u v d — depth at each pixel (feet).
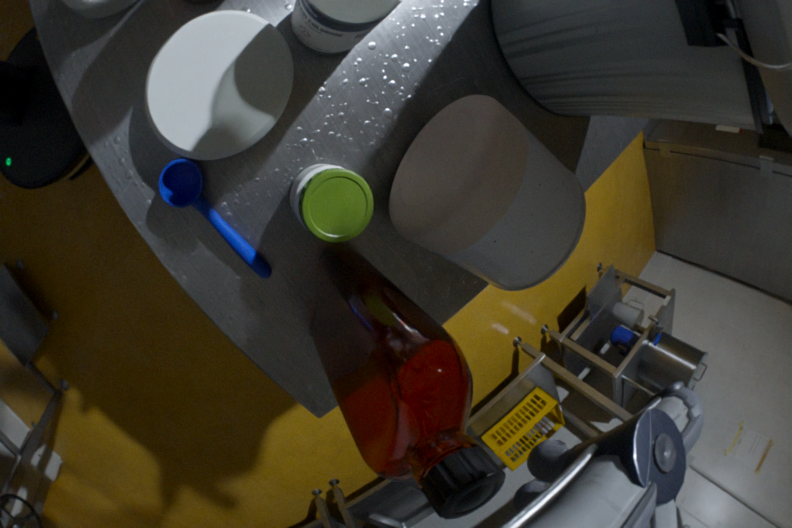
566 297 5.973
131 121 0.601
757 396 3.084
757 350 3.668
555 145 1.142
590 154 1.239
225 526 4.350
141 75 0.576
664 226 6.717
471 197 0.606
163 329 3.285
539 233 0.685
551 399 4.820
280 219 0.838
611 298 5.411
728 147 4.012
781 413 2.392
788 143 3.321
